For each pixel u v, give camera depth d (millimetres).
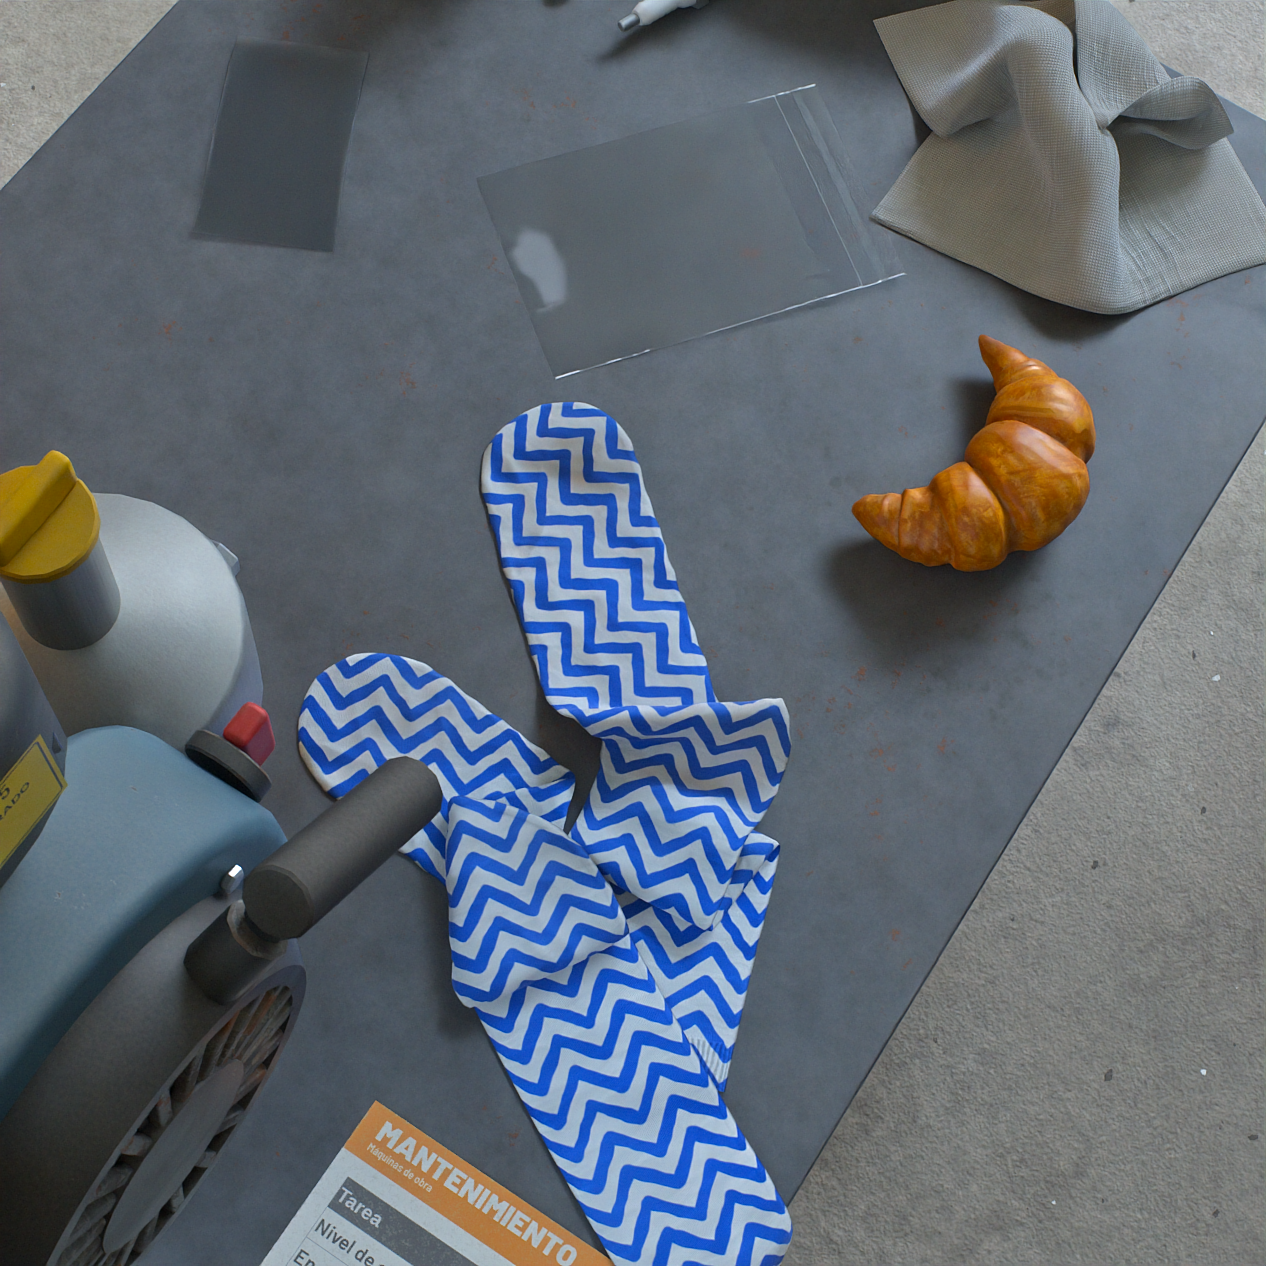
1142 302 1131
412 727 1014
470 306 1104
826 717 1033
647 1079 958
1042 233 1139
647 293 1114
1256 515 1795
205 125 1133
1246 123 1181
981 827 1018
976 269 1134
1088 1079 1607
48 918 626
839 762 1025
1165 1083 1610
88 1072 633
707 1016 972
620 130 1151
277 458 1064
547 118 1150
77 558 716
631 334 1104
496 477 1066
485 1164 943
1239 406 1114
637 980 974
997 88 1140
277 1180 934
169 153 1125
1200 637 1749
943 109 1144
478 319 1101
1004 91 1145
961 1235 1557
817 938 992
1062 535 1079
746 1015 976
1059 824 1680
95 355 1078
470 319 1101
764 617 1050
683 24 1179
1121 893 1663
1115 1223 1568
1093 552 1076
